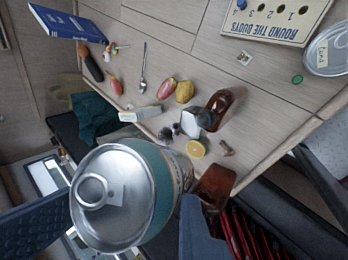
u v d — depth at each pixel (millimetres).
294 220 628
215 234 821
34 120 1256
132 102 664
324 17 248
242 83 358
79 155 1102
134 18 499
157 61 498
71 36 513
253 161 405
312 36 263
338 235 585
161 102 550
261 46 312
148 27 476
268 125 353
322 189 489
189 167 152
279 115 332
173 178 81
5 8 802
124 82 652
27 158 1402
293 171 897
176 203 88
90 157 83
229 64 362
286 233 667
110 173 77
